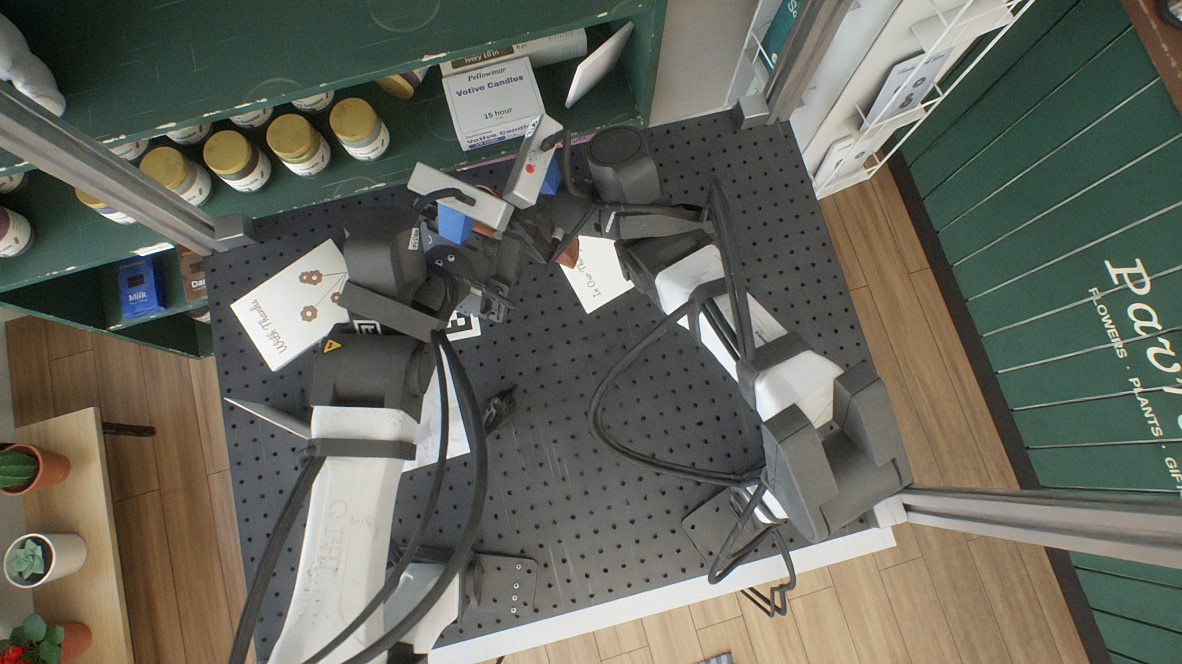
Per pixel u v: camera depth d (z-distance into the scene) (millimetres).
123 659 1431
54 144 629
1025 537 602
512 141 1167
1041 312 1505
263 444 880
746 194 967
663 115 1817
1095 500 536
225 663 1652
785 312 929
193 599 1683
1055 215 1385
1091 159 1257
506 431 888
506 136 1155
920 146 1780
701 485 876
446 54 868
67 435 1534
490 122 1117
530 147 608
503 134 1145
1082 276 1359
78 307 1323
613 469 879
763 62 1165
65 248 1114
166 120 841
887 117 1137
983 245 1640
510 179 613
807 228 956
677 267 576
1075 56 1227
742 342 480
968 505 686
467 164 1165
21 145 617
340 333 498
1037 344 1547
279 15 876
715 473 690
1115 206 1234
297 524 858
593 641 1676
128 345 1825
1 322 1822
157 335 1563
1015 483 1774
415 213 516
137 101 846
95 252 1113
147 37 867
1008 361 1668
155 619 1671
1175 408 1225
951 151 1659
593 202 602
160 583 1691
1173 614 1359
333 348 478
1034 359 1571
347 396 476
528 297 929
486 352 911
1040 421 1610
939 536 1742
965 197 1656
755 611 1696
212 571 1699
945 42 892
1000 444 1797
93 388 1797
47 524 1490
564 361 909
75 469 1518
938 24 898
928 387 1829
